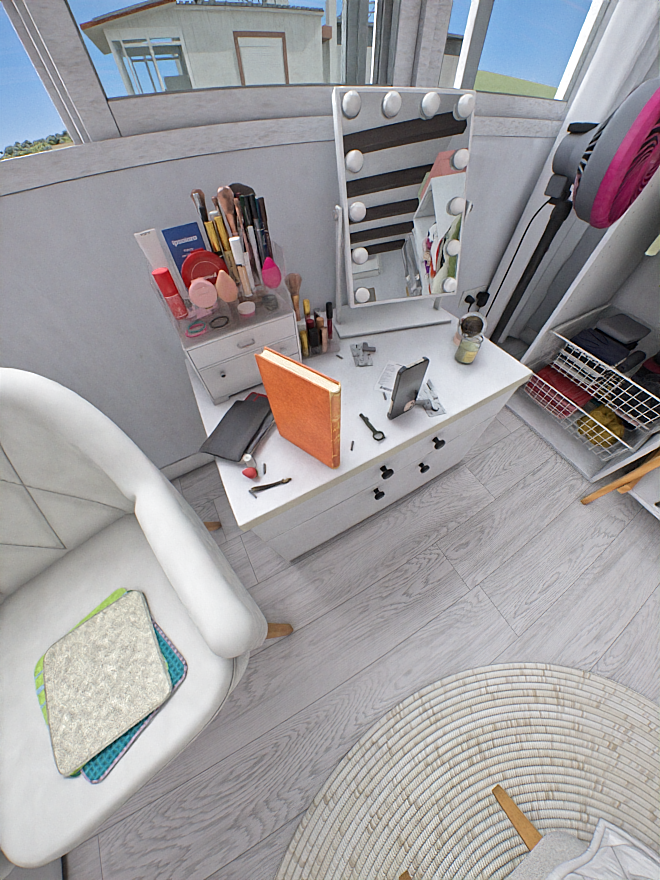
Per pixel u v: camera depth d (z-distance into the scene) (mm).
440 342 742
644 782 536
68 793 292
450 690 681
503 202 875
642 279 974
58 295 494
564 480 1052
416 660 731
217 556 439
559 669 688
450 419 595
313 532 755
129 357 667
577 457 1093
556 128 735
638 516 946
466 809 536
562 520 955
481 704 657
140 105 374
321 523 723
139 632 405
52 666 372
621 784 539
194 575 340
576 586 821
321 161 552
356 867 488
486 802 541
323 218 652
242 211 444
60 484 442
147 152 411
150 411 822
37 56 318
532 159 790
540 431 1180
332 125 506
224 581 360
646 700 627
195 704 357
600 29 576
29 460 395
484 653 732
